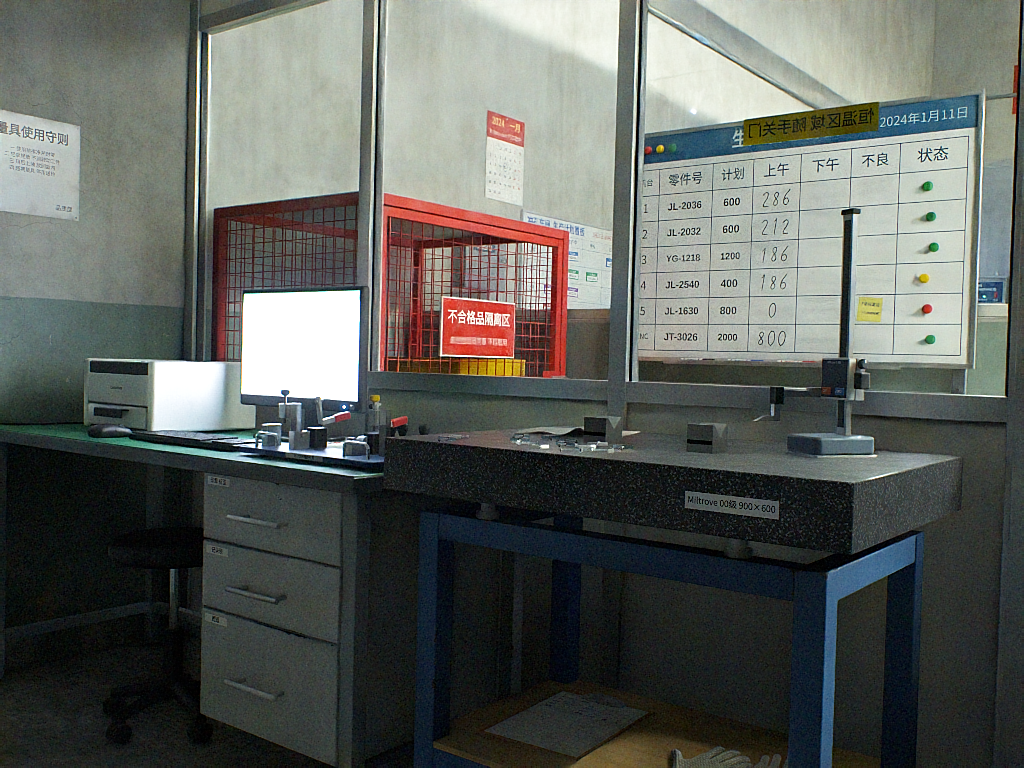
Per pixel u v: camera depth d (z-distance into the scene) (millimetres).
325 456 2100
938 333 3018
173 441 2468
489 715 2041
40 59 3054
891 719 1813
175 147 3436
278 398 2747
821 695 1433
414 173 4383
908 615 1794
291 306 2711
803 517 1397
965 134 2969
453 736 1923
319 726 2032
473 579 2329
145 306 3367
